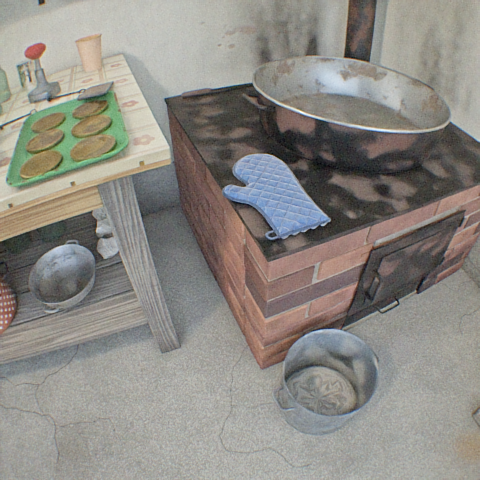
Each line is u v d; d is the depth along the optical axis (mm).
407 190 840
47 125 632
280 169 845
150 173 1481
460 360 1054
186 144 1125
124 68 912
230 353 1124
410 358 1082
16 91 893
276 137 965
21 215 602
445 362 1056
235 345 1146
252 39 1247
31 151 555
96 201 667
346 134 797
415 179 878
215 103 1203
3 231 601
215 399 1005
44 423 885
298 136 882
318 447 884
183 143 1187
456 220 966
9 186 494
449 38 1027
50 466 777
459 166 942
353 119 1119
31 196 495
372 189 839
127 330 1176
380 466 818
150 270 839
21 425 861
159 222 1581
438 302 1247
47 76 963
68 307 989
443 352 1086
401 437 880
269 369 1082
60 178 504
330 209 782
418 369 1049
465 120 1126
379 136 779
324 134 825
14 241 1193
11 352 851
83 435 878
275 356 1043
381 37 1367
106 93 720
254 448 889
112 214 688
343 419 799
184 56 1194
